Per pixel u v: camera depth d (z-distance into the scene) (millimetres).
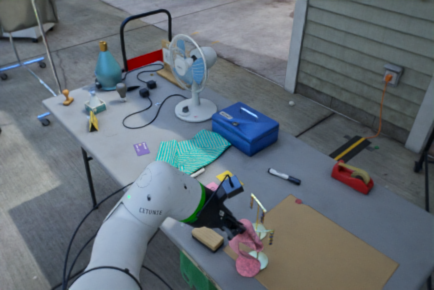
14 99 3348
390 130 2869
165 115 1788
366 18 2627
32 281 1890
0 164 2625
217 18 5102
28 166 2608
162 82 2058
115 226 705
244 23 4943
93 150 1570
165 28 4792
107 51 1896
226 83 3593
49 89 3191
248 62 3973
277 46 4321
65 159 2669
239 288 1060
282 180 1421
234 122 1571
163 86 2021
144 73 2146
